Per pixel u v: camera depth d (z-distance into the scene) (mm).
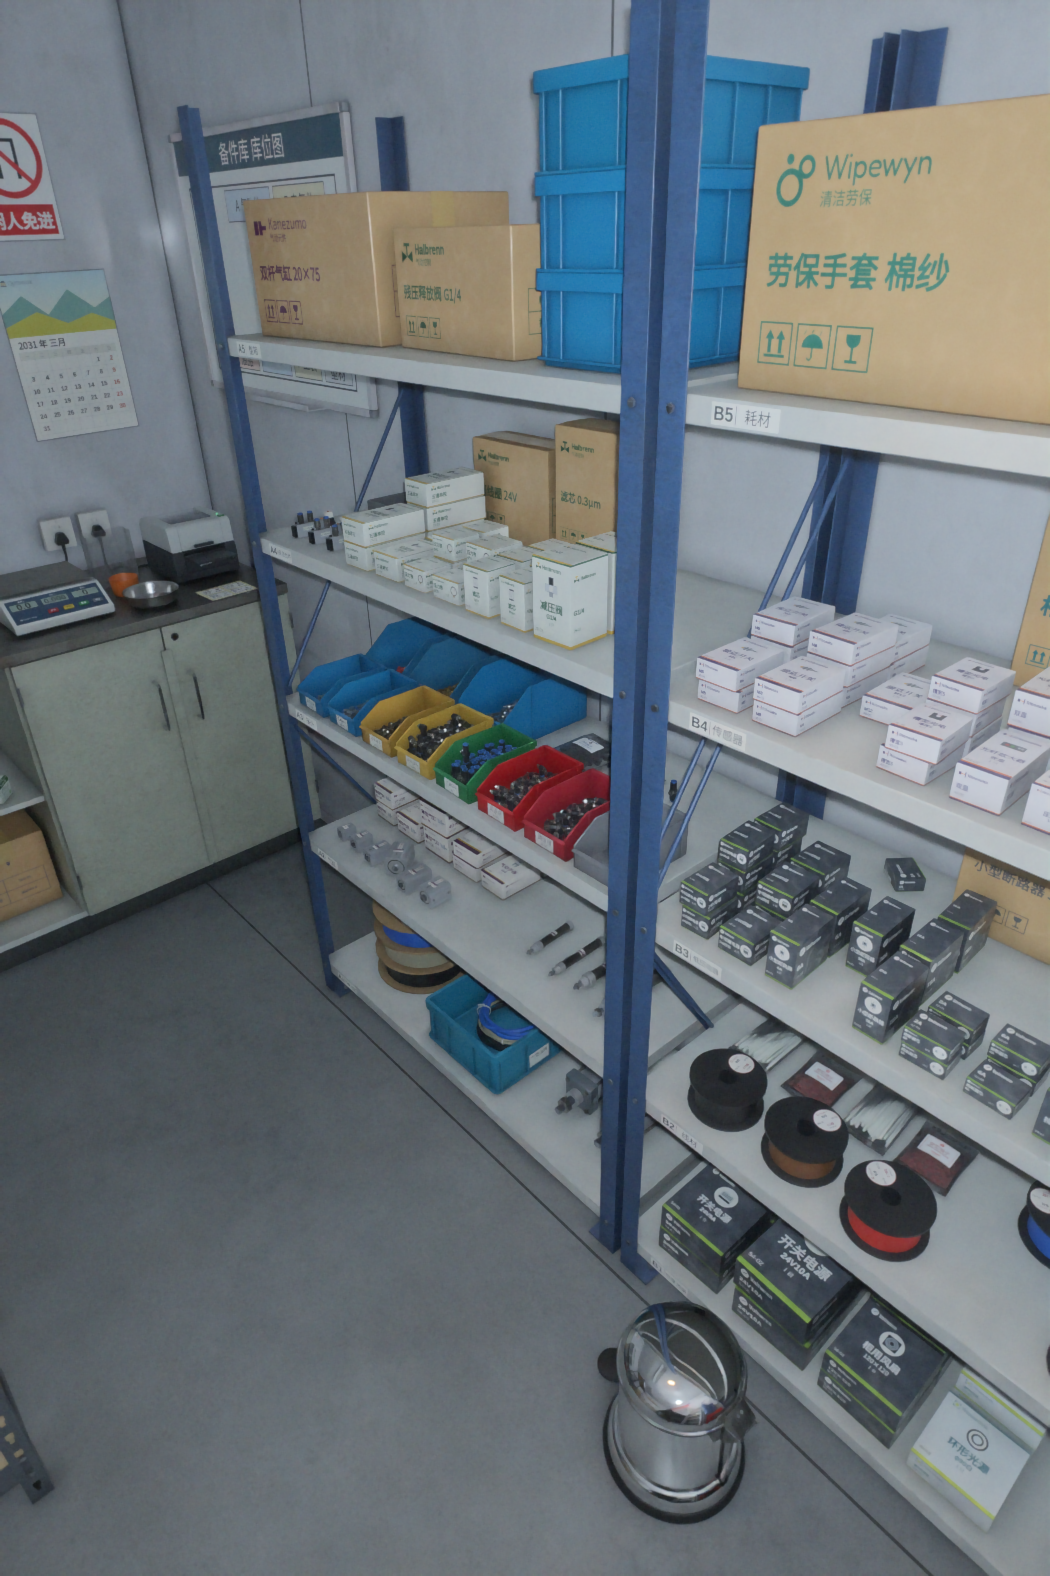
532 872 2184
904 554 1424
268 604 2074
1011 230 832
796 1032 1753
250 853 3169
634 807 1409
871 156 901
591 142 1138
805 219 972
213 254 1771
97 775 2651
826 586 1498
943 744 1033
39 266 2610
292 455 2667
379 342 1580
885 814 1612
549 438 1860
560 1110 2085
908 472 1375
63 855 2707
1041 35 1082
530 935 2043
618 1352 1539
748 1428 1439
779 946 1317
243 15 2141
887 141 886
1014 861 978
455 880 2222
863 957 1340
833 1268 1653
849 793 1103
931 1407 1586
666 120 990
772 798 1774
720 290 1236
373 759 1970
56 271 2641
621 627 1281
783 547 1577
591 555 1397
